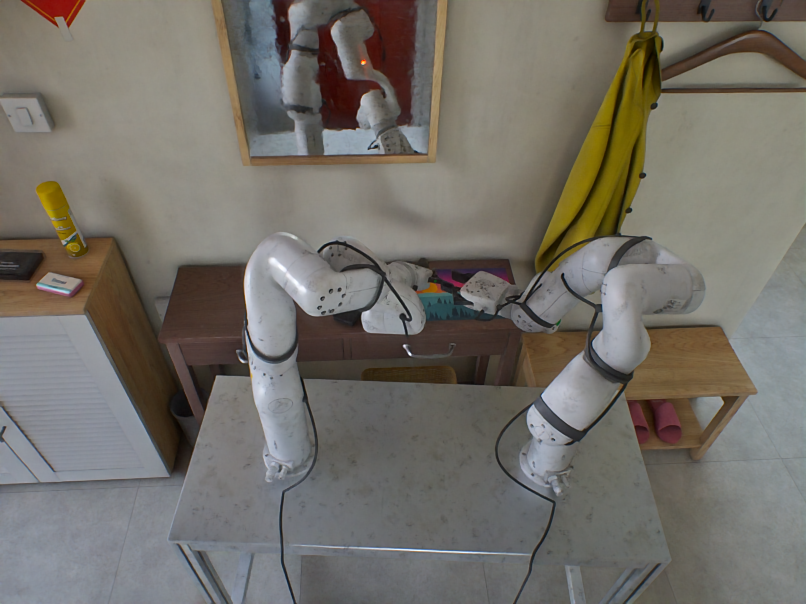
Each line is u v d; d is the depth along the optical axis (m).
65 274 1.579
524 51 1.385
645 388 1.933
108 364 1.648
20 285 1.548
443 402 1.504
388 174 1.607
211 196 1.626
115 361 1.673
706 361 2.015
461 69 1.408
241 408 1.482
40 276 1.572
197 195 1.621
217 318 1.641
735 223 1.802
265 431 1.276
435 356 1.651
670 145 1.591
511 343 1.697
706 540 2.047
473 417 1.474
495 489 1.343
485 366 2.145
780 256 1.913
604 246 1.054
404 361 2.194
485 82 1.435
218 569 1.954
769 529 2.078
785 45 1.376
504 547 1.253
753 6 1.323
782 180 1.695
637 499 1.332
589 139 1.457
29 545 1.998
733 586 1.943
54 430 1.874
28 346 1.581
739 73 1.455
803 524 2.092
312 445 1.403
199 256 1.776
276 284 1.029
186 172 1.567
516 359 2.223
